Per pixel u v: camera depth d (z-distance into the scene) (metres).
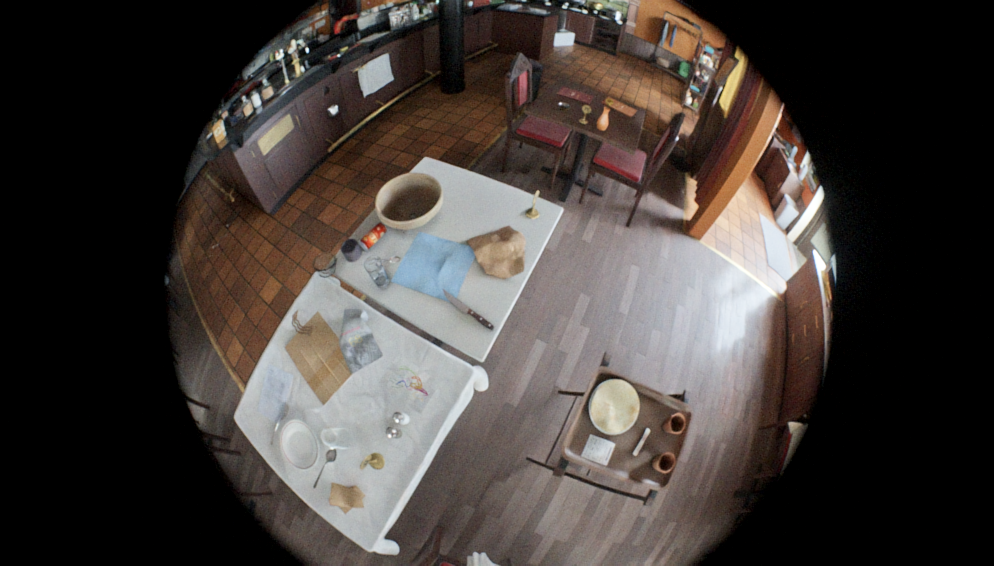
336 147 2.591
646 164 2.126
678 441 0.864
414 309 1.054
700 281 2.074
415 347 0.987
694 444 1.489
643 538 1.197
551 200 2.349
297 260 1.993
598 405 0.917
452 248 1.180
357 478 0.762
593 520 1.294
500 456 1.482
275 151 1.844
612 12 3.774
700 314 1.936
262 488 1.147
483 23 3.368
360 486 0.749
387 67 2.452
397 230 1.214
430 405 0.903
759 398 1.602
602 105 1.850
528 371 1.717
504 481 1.415
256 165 1.717
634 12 3.815
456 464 1.448
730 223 2.446
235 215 2.228
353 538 0.639
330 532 1.123
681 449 0.834
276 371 0.895
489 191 1.337
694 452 1.462
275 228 2.138
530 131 2.048
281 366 0.908
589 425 0.905
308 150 2.222
